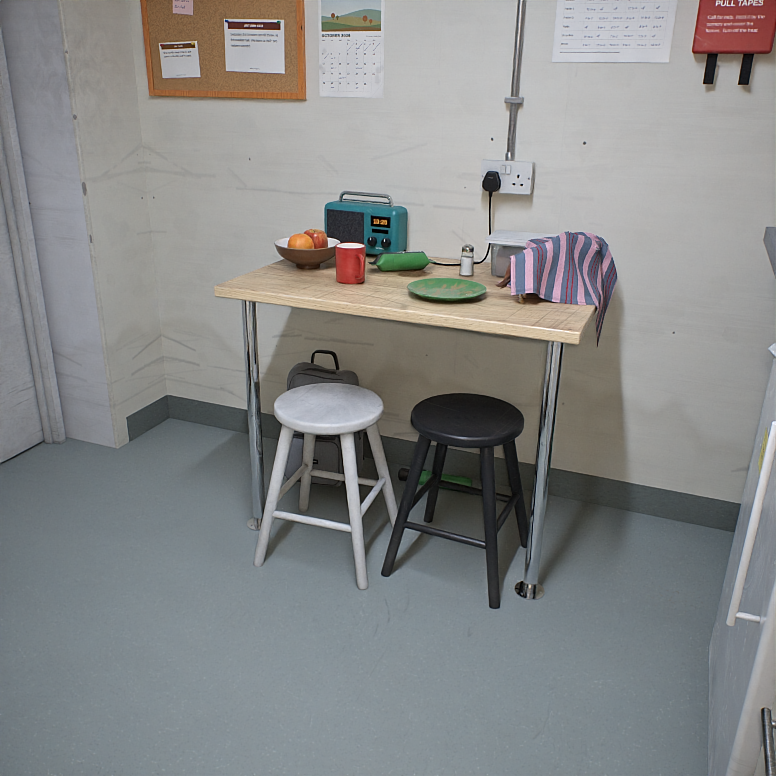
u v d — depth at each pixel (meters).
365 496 2.441
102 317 2.551
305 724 1.569
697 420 2.205
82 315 2.574
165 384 2.931
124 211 2.570
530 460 2.454
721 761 1.278
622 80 1.975
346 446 1.921
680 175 2.000
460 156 2.203
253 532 2.235
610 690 1.671
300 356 2.654
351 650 1.776
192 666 1.719
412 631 1.841
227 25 2.321
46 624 1.844
